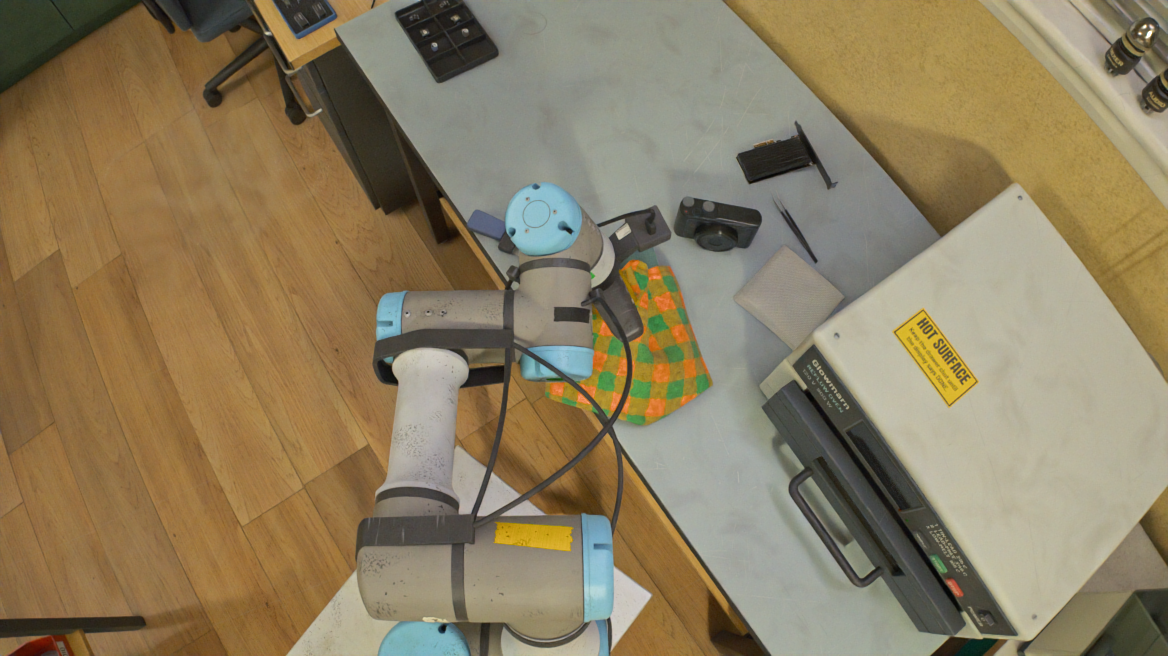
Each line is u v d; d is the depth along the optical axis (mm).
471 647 641
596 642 625
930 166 1009
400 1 1157
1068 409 698
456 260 1868
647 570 1618
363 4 1230
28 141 1990
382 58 1114
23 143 1987
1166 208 666
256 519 1628
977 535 653
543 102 1088
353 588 835
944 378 707
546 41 1130
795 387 808
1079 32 648
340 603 828
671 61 1122
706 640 1566
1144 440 687
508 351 573
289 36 1205
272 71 2073
